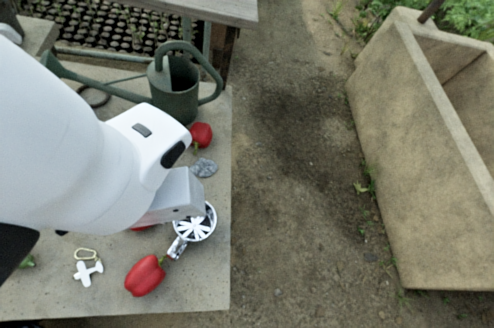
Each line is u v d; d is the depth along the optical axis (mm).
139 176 189
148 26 2274
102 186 156
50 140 111
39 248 553
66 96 125
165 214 266
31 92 103
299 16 2788
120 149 172
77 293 531
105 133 160
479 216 1152
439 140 1374
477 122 1947
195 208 264
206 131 721
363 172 1914
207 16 469
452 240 1262
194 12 461
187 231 635
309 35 2652
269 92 2099
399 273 1565
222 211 692
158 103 699
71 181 129
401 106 1656
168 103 682
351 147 2011
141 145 204
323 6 3031
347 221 1675
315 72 2376
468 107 2022
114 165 163
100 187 155
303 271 1450
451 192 1287
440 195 1343
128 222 201
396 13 2051
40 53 1365
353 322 1378
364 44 2825
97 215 164
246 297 1315
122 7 2345
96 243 583
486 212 1125
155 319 1180
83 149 130
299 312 1339
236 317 1262
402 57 1682
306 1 2997
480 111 1932
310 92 2220
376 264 1574
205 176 722
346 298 1431
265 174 1703
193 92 686
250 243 1458
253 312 1288
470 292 1630
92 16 2149
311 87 2255
